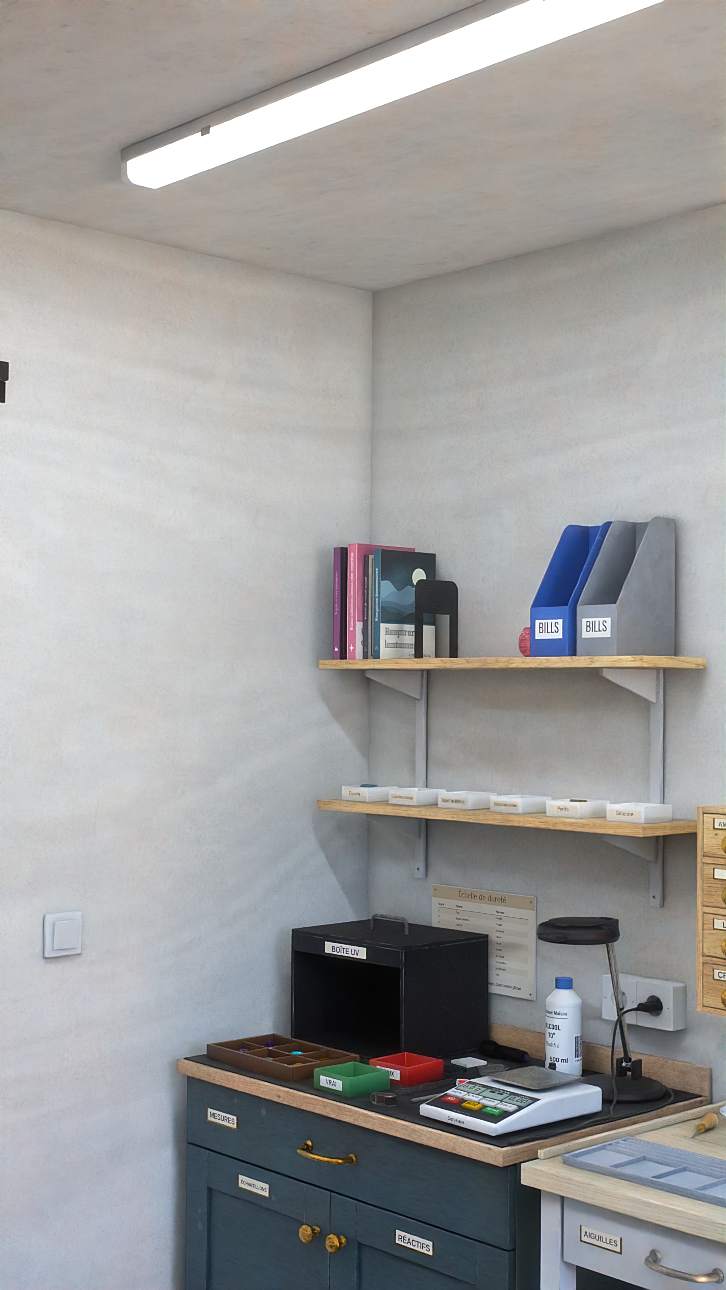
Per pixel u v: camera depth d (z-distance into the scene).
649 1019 3.150
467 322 3.608
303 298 3.695
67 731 3.273
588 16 2.119
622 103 2.597
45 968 3.231
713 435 3.128
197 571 3.490
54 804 3.250
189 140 2.695
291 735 3.653
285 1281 3.146
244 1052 3.309
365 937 3.416
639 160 2.873
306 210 3.188
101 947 3.317
